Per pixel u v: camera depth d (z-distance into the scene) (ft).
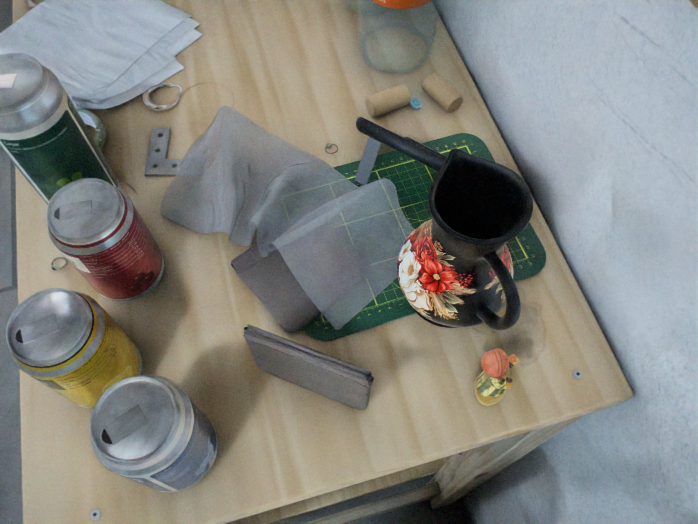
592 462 2.055
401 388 1.629
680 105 1.258
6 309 4.864
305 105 2.112
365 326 1.704
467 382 1.638
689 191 1.291
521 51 1.861
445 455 1.593
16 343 1.302
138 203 1.914
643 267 1.523
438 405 1.607
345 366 1.339
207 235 1.858
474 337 1.700
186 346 1.685
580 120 1.598
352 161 1.996
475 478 2.796
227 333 1.704
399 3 1.902
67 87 2.094
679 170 1.308
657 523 1.738
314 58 2.222
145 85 2.147
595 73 1.484
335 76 2.179
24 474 1.521
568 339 1.698
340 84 2.160
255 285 1.734
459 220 1.669
